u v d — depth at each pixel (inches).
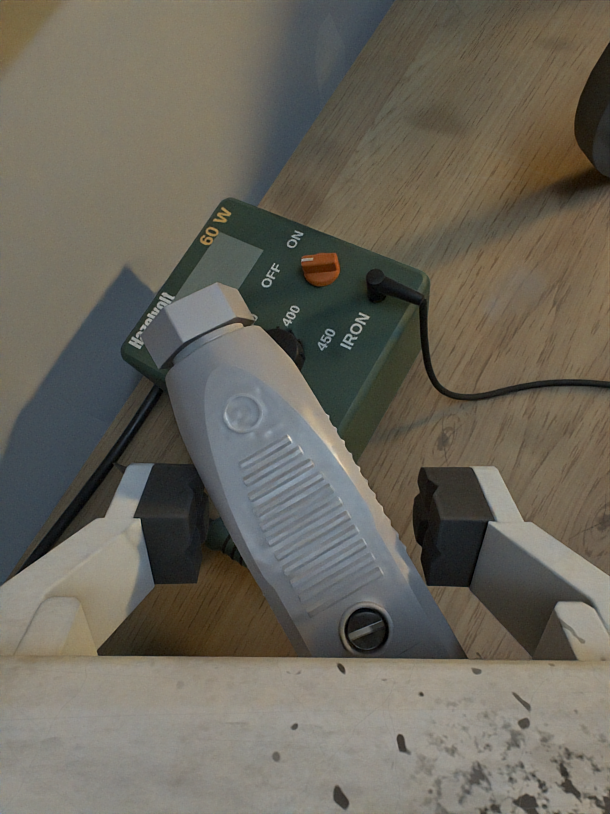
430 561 3.82
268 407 3.62
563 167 14.31
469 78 15.91
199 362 3.67
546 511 11.68
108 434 14.50
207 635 12.28
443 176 14.99
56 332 12.54
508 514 3.59
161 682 2.25
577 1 16.01
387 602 3.55
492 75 15.77
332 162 15.94
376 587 3.55
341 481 3.59
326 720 2.10
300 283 11.23
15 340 11.65
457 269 13.98
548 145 14.63
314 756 1.99
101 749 2.01
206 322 3.76
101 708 2.13
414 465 12.57
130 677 2.27
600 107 10.98
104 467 13.87
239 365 3.64
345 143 16.07
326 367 10.49
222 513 3.66
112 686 2.23
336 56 17.51
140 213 13.15
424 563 4.00
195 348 3.82
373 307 10.71
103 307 13.50
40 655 2.43
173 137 12.96
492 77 15.75
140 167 12.49
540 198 14.16
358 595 3.55
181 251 15.16
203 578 12.72
